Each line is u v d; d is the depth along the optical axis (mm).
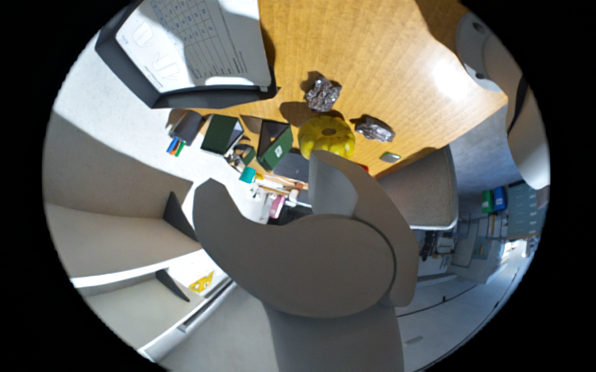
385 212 54
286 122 274
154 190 317
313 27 77
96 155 97
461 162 860
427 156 249
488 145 444
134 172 230
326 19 64
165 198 372
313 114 228
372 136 212
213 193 72
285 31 87
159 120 267
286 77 160
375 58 93
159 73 127
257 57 113
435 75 72
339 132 196
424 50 53
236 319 802
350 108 186
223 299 1071
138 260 112
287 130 269
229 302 1089
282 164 489
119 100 114
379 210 55
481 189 960
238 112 275
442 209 179
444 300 775
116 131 141
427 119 137
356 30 68
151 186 302
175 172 401
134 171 229
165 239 249
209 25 60
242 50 103
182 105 181
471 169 830
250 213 1449
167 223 350
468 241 2099
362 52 92
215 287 859
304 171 496
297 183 783
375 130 191
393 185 388
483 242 1362
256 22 65
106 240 77
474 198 1280
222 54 108
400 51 71
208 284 733
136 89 130
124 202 199
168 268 364
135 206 241
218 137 297
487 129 360
